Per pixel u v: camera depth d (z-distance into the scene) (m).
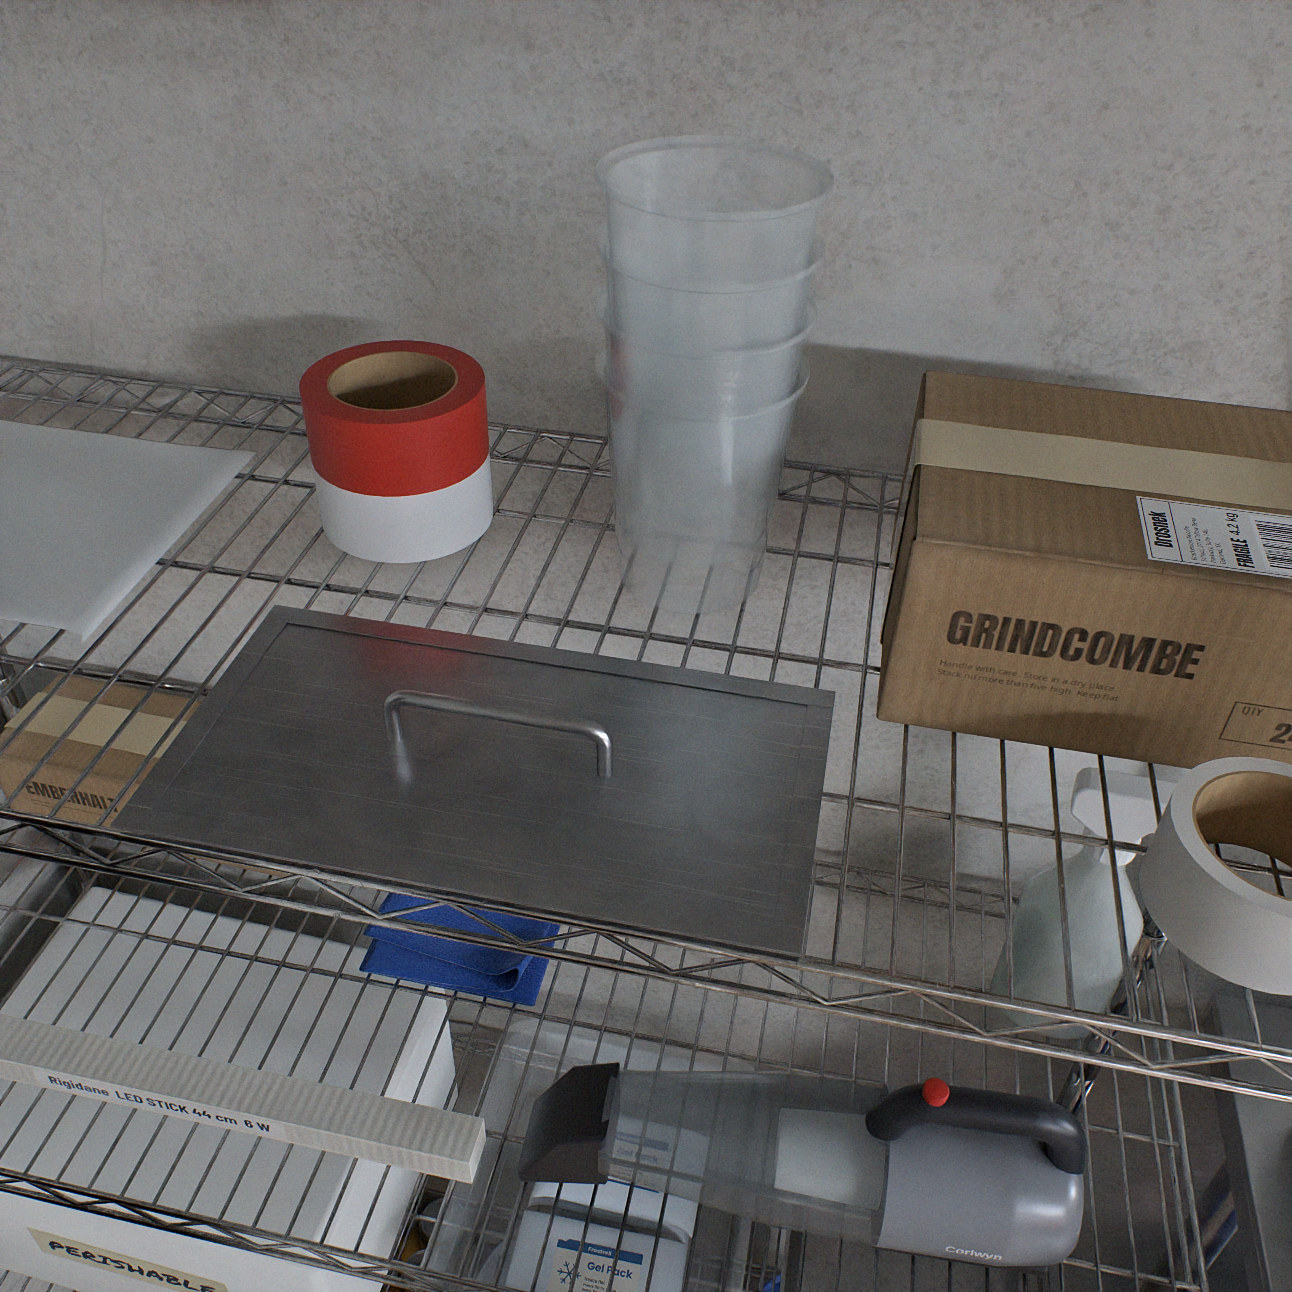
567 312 0.843
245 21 0.765
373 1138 0.849
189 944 1.013
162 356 0.938
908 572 0.576
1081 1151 0.758
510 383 0.888
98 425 0.994
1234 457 0.623
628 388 0.871
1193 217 0.720
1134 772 0.993
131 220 0.870
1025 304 0.773
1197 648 0.568
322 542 1.022
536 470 0.931
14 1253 1.152
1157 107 0.688
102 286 0.910
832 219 0.765
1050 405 0.666
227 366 0.931
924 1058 1.298
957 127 0.717
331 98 0.784
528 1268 1.160
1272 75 0.667
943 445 0.625
